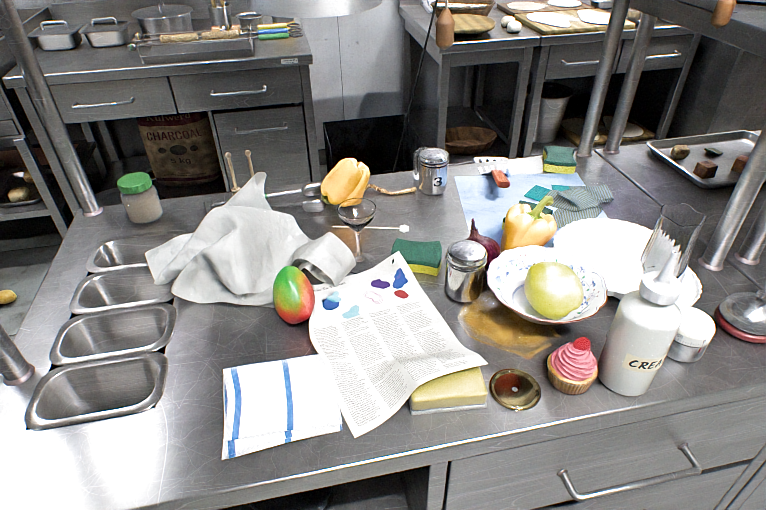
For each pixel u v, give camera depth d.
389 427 0.648
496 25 2.220
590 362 0.663
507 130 2.658
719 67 2.225
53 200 2.073
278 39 2.097
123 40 2.038
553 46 2.126
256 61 1.902
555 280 0.730
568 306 0.731
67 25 2.008
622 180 1.136
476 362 0.683
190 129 2.278
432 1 2.529
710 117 2.309
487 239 0.860
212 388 0.701
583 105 2.845
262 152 2.155
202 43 2.056
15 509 0.572
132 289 0.918
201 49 1.989
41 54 1.975
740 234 0.968
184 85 1.915
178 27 2.060
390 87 2.822
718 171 1.159
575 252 0.894
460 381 0.665
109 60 1.901
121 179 0.996
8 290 2.085
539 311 0.756
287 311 0.755
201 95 1.950
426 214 1.040
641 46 1.085
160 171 2.378
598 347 0.750
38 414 0.671
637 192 1.095
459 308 0.820
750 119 2.347
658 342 0.611
